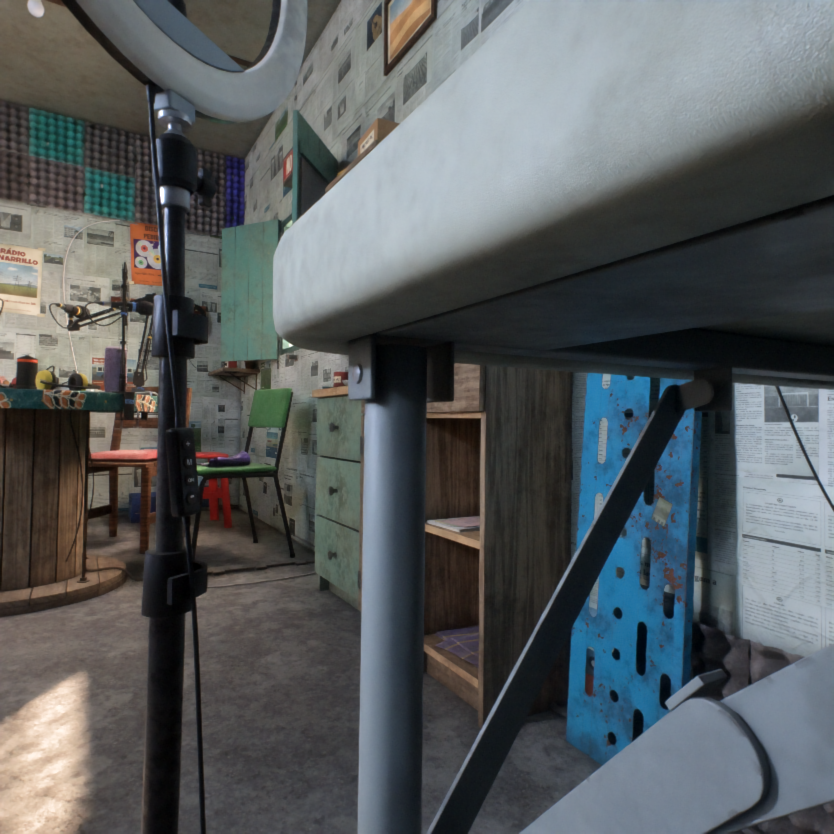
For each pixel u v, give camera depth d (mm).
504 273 130
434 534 1569
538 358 322
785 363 380
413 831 244
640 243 108
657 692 1055
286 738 1228
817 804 124
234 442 4372
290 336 235
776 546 991
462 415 1356
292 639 1774
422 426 249
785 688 129
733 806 136
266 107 538
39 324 3786
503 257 118
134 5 403
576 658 1224
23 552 2125
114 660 1618
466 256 123
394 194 145
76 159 3873
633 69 82
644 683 1079
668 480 1072
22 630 1848
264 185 3898
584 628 1212
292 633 1823
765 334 360
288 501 3331
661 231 101
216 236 4321
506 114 106
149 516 2907
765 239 112
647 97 80
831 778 122
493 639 1284
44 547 2169
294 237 214
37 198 3772
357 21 2579
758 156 74
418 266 137
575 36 92
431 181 129
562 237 105
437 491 1574
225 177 4331
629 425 1159
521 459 1326
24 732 1256
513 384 1316
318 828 964
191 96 453
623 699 1116
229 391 4356
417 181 135
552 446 1372
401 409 242
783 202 88
